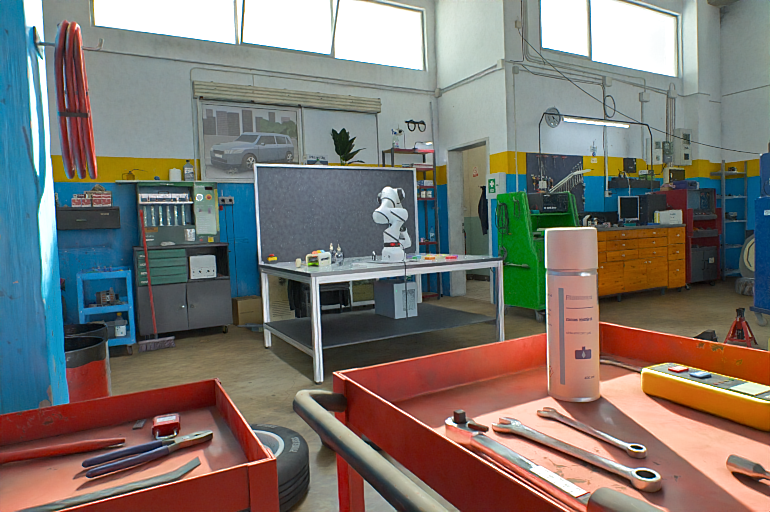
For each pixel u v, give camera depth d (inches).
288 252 174.28
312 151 241.89
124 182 196.28
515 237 202.14
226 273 198.31
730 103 310.76
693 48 288.65
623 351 31.62
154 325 174.08
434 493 73.40
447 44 264.83
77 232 195.56
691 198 264.74
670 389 23.47
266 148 230.27
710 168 311.80
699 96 288.94
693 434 20.00
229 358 157.96
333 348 166.11
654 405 23.31
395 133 253.52
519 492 13.05
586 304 23.94
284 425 101.55
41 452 28.54
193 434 30.59
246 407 112.88
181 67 212.25
